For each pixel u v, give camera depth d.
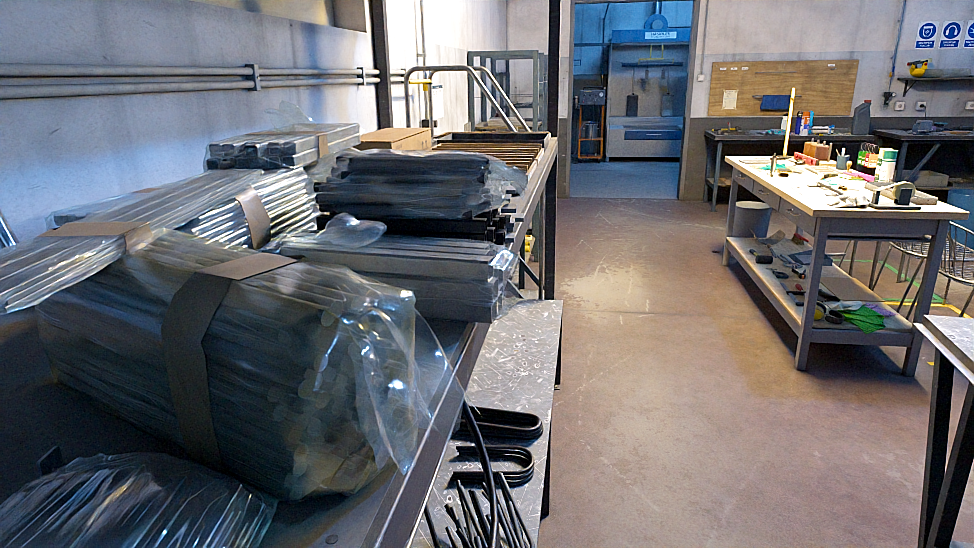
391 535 0.427
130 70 1.275
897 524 2.123
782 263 4.200
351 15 2.679
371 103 2.782
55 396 0.558
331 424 0.445
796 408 2.860
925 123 6.197
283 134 1.072
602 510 2.212
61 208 1.148
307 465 0.435
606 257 5.247
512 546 1.319
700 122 7.220
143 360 0.469
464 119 4.924
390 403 0.466
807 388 3.038
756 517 2.166
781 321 3.854
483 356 2.415
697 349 3.483
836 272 3.997
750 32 6.844
